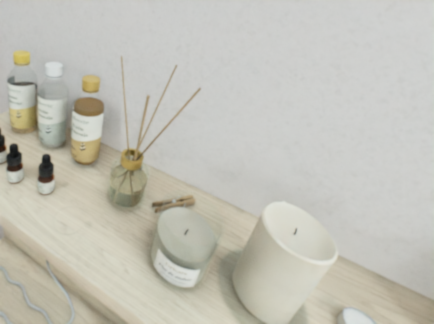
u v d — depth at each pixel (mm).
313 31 300
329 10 287
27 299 712
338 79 303
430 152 283
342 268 347
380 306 310
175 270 280
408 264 327
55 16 482
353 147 317
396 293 326
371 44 279
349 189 333
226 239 364
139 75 433
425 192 296
